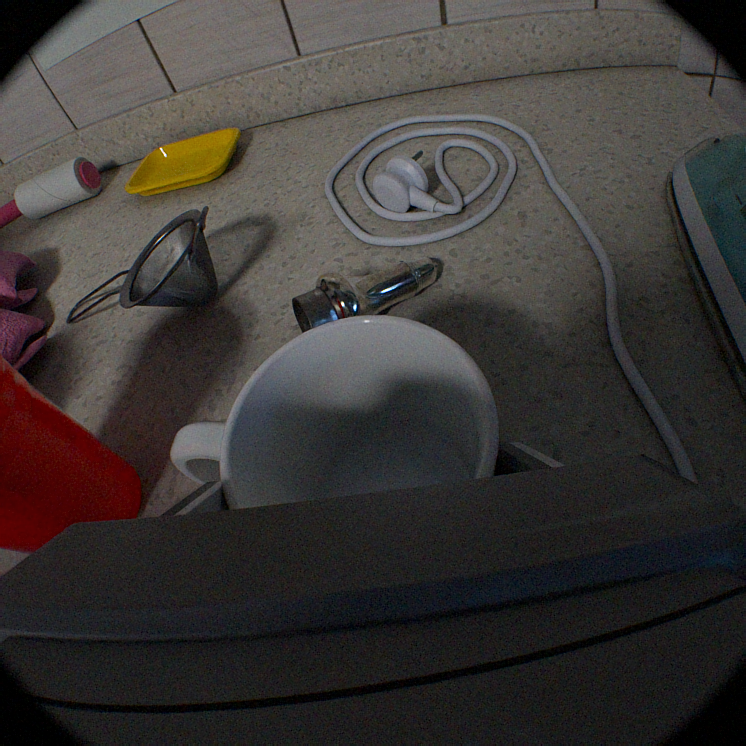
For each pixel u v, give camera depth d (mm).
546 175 298
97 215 438
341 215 319
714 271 206
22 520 155
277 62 410
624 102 344
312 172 376
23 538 161
